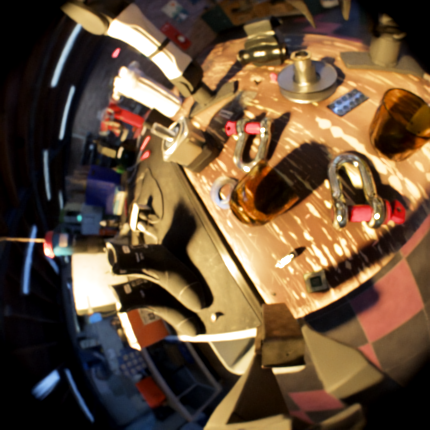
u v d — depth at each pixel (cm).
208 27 158.1
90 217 238.3
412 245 26.4
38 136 82.1
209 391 107.2
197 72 21.7
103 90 194.0
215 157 29.3
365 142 10.9
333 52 9.7
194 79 22.7
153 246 38.6
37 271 110.7
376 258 9.7
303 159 17.8
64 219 220.2
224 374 98.5
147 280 37.2
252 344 52.3
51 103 79.0
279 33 12.2
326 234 15.2
